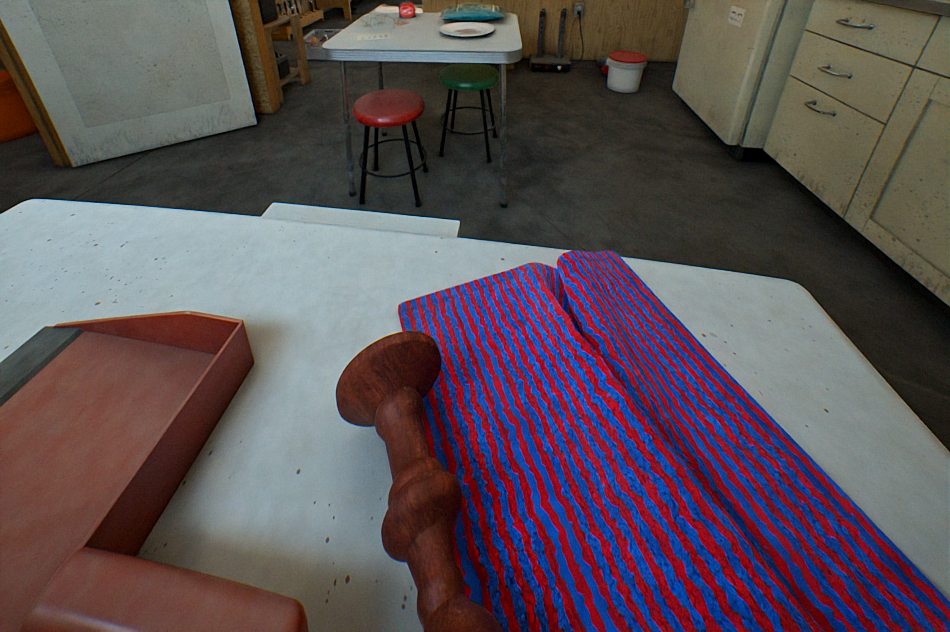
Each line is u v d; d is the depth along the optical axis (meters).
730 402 0.300
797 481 0.265
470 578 0.228
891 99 1.339
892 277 1.411
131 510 0.240
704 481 0.261
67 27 1.965
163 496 0.260
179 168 2.124
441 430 0.284
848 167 1.477
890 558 0.243
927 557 0.248
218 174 2.056
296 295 0.392
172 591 0.195
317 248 0.446
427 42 1.574
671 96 2.743
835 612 0.226
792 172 1.731
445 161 2.091
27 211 0.533
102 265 0.441
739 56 1.900
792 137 1.735
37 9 1.899
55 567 0.247
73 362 0.344
